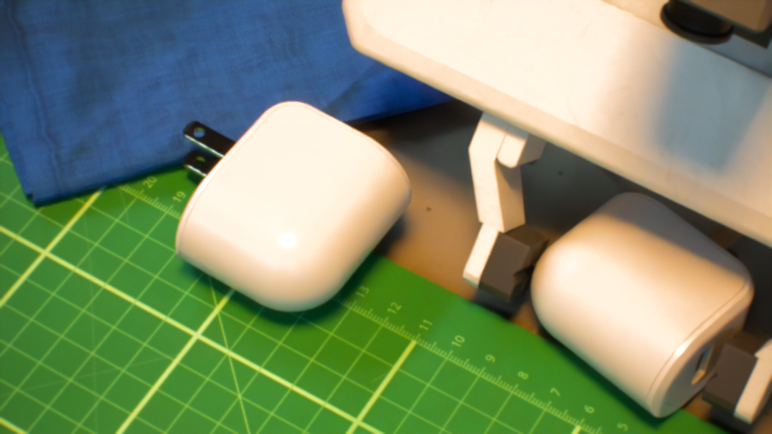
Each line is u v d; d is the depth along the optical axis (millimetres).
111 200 561
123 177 561
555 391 533
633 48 500
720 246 542
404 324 543
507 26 512
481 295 554
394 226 566
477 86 517
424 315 545
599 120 506
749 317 556
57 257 548
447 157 583
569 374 536
